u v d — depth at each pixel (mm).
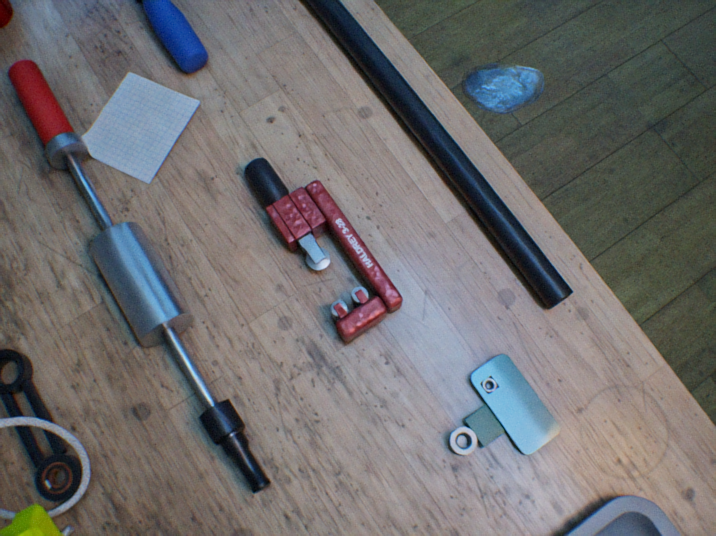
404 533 440
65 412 465
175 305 455
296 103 539
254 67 550
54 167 506
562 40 1617
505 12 1642
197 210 511
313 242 485
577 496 446
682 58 1602
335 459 455
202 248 502
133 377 473
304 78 546
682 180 1501
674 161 1516
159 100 540
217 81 546
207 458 455
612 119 1549
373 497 447
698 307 1410
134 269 457
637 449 455
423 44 1613
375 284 470
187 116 534
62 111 517
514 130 1540
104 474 452
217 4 570
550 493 447
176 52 530
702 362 1373
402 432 460
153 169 521
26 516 281
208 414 435
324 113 536
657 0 1657
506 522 442
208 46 557
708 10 1649
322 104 539
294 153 525
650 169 1509
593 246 1453
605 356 475
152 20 538
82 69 552
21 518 281
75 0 574
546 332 481
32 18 569
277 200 493
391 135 530
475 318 485
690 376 1364
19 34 564
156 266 466
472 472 452
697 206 1481
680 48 1612
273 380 472
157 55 555
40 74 525
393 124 533
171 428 462
